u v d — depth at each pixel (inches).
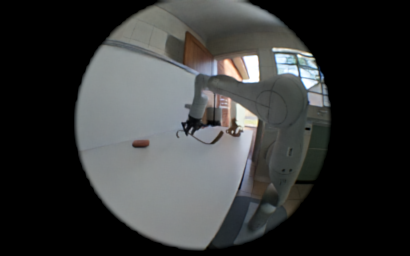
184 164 12.65
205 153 16.31
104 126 14.56
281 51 44.77
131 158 12.40
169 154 15.30
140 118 22.46
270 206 11.02
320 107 32.56
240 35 55.22
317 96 70.47
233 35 58.09
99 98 12.92
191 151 16.95
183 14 39.49
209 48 71.09
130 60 17.24
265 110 5.58
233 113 160.50
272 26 37.32
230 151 17.09
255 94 5.85
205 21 47.60
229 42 61.13
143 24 26.02
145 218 4.19
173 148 17.84
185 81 35.86
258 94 5.60
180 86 33.91
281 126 5.05
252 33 49.91
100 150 12.21
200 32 60.10
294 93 3.69
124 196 5.55
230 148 18.48
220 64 89.72
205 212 5.62
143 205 5.37
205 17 43.36
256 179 41.78
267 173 38.52
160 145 18.85
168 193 7.34
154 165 11.66
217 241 9.87
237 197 22.74
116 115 16.93
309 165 26.70
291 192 27.29
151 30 30.87
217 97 89.25
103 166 8.45
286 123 4.58
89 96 10.69
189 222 4.64
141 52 18.93
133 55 17.48
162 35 36.91
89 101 10.88
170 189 7.89
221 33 60.41
